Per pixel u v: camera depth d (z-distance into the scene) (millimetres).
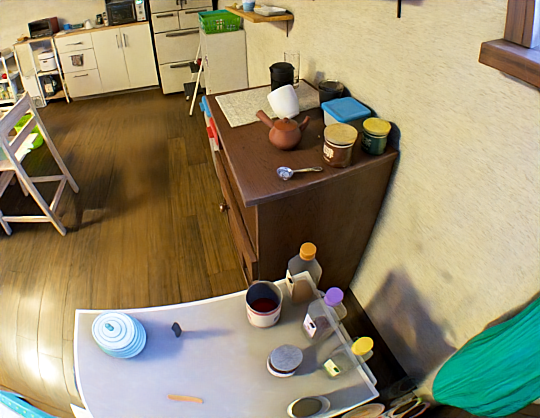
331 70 968
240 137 799
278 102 829
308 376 306
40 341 591
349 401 202
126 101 3101
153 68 3274
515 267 229
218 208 1545
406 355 465
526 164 285
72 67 3004
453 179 472
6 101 2945
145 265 1160
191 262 1187
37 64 3268
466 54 430
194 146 2191
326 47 980
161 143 2251
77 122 2647
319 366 326
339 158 614
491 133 377
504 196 328
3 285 827
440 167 512
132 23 3041
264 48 1687
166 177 1836
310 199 621
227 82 2158
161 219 1468
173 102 3009
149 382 294
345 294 933
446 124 495
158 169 1922
